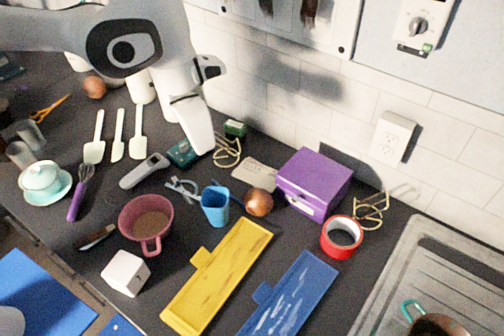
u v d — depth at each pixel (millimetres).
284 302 741
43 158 1033
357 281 780
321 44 742
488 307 739
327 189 824
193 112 601
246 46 890
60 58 1376
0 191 956
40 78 1292
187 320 719
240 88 1014
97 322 1613
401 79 695
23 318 831
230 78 1012
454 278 784
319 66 794
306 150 905
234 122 1024
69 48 574
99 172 995
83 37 495
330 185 831
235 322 727
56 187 918
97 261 819
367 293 762
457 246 828
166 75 584
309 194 818
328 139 932
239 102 1060
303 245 839
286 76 875
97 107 1180
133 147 1045
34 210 914
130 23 502
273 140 1068
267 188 945
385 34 662
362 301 751
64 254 831
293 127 986
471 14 556
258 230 854
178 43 562
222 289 761
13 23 509
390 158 795
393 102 738
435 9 560
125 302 756
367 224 874
